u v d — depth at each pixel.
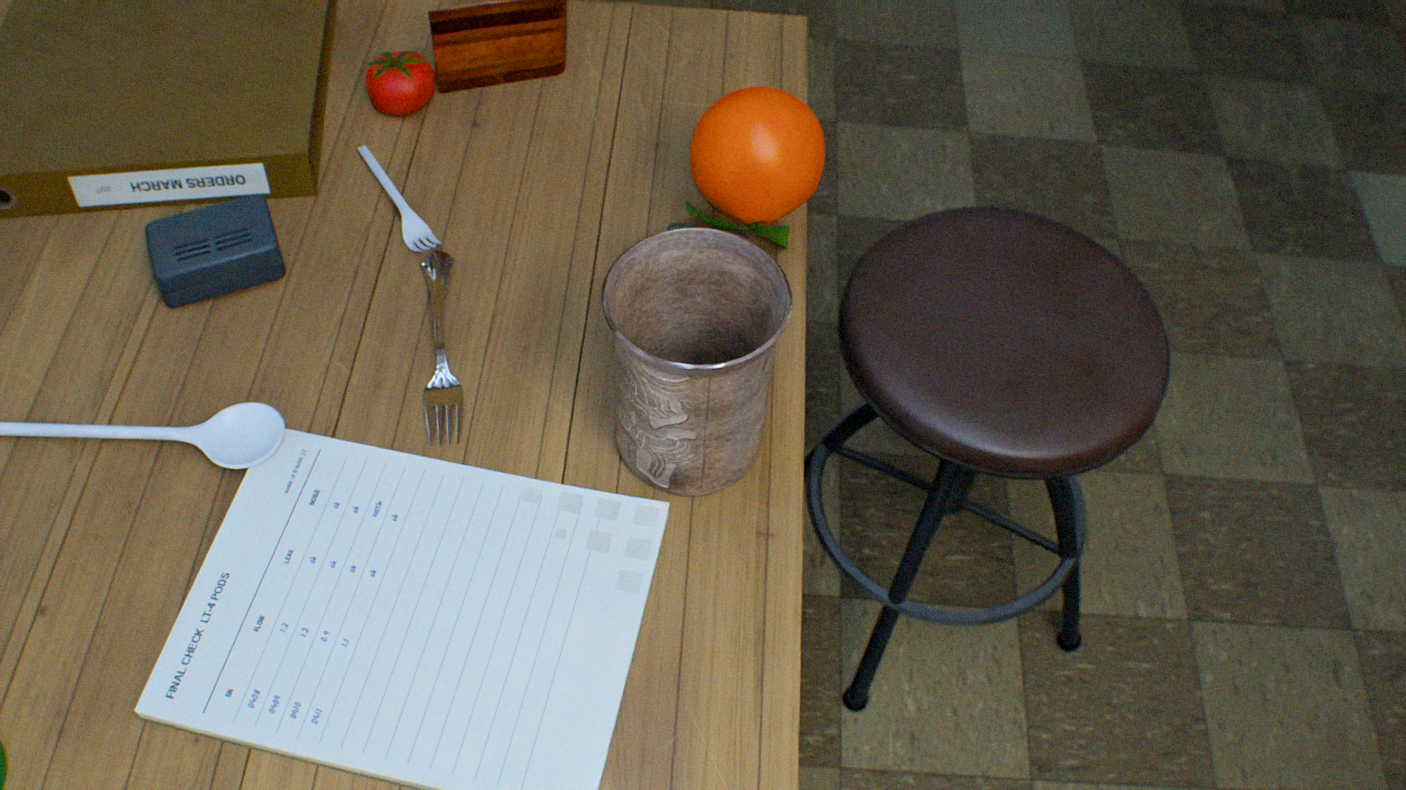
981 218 1.368
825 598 1.654
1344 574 1.691
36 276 0.960
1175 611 1.653
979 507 1.522
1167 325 1.953
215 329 0.932
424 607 0.793
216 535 0.819
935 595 1.660
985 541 1.711
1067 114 2.246
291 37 1.083
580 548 0.821
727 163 0.897
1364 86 2.338
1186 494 1.765
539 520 0.833
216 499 0.845
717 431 0.802
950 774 1.514
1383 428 1.844
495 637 0.782
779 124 0.890
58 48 1.072
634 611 0.795
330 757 0.732
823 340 1.914
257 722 0.743
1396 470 1.799
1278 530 1.732
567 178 1.036
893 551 1.699
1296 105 2.292
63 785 0.722
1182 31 2.412
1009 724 1.554
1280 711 1.569
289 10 1.110
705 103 1.097
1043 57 2.342
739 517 0.848
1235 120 2.257
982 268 1.324
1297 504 1.759
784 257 0.990
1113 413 1.216
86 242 0.982
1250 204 2.124
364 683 0.761
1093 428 1.205
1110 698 1.577
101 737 0.741
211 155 0.979
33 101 1.023
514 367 0.918
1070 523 1.451
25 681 0.761
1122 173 2.158
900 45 2.347
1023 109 2.249
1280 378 1.896
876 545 1.704
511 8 1.044
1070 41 2.375
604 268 0.978
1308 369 1.909
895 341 1.259
